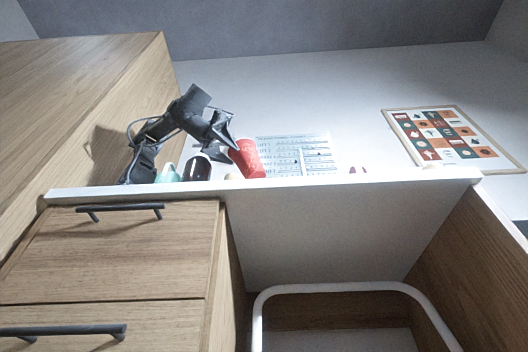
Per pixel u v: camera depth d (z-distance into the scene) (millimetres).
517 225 970
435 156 1378
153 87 1211
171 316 397
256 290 907
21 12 2308
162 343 372
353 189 558
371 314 839
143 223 528
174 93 1486
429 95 1853
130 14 2351
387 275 837
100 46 1224
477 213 533
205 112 1877
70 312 411
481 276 532
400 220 635
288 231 663
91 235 514
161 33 1341
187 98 687
